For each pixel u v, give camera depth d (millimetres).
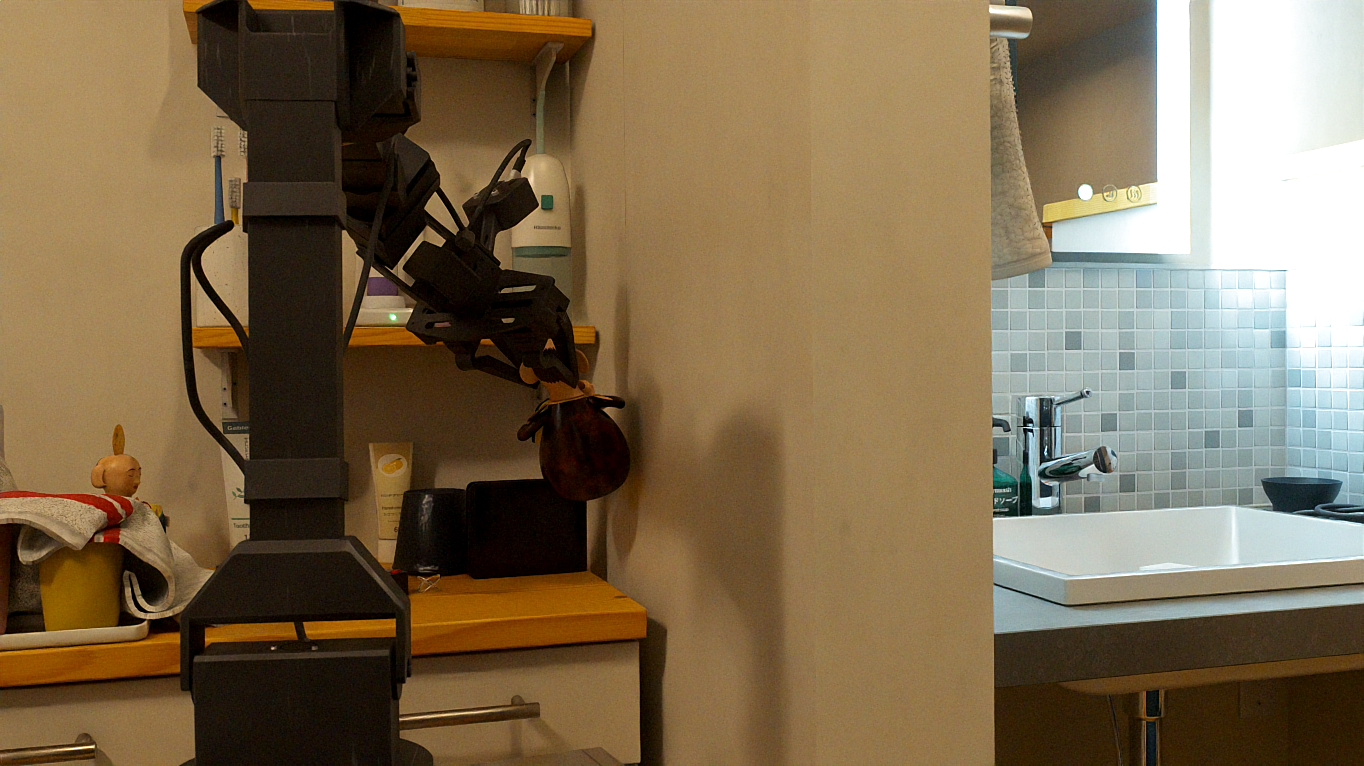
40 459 1259
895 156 792
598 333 1296
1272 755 1686
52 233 1259
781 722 838
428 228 1363
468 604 1088
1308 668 1137
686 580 1029
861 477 789
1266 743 1683
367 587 606
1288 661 1126
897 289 794
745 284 888
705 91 963
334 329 613
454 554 1240
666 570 1082
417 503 1242
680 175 1026
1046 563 1399
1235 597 1053
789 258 811
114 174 1274
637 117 1144
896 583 797
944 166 802
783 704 834
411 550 1237
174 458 1294
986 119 810
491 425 1385
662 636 1096
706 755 988
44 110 1255
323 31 639
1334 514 1424
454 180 1370
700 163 977
